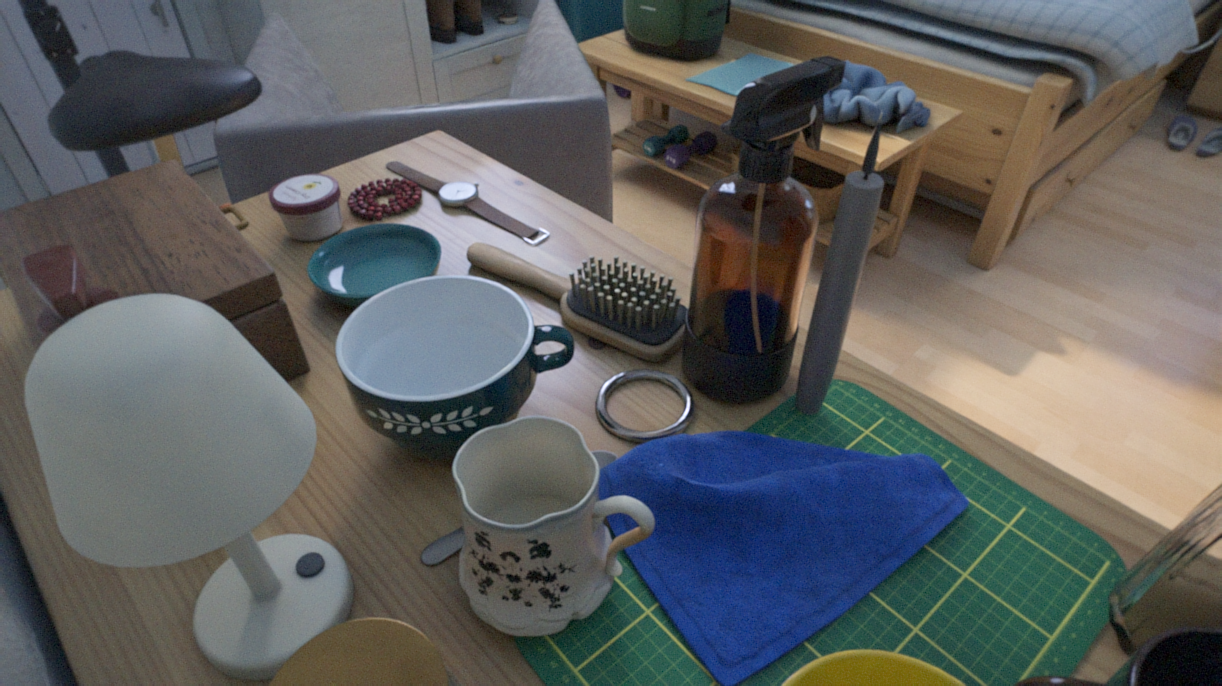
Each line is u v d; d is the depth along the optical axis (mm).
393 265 628
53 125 777
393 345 492
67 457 251
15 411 507
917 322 1972
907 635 378
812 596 391
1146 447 1632
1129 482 1558
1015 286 2095
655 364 541
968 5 1887
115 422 246
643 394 517
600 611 390
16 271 479
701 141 2362
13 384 528
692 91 2007
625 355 549
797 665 367
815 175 2208
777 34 2308
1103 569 406
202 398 261
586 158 1372
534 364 451
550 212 706
